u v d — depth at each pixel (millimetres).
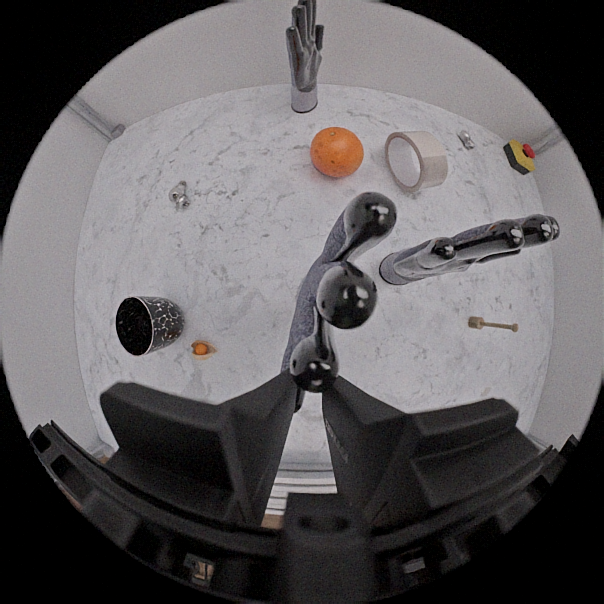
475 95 208
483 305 302
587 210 130
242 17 106
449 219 302
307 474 277
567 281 247
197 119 304
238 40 163
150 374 309
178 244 307
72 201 258
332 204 304
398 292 304
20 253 131
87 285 310
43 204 168
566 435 148
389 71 236
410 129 300
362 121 301
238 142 304
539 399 301
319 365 69
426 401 305
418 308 304
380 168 302
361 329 305
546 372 300
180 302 307
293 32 106
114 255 308
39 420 134
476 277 302
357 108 301
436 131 300
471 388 304
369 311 60
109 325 310
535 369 301
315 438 307
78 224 298
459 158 300
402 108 300
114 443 314
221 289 307
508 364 302
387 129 301
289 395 78
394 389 305
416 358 304
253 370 307
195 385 308
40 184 139
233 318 307
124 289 309
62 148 159
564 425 171
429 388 305
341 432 64
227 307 307
